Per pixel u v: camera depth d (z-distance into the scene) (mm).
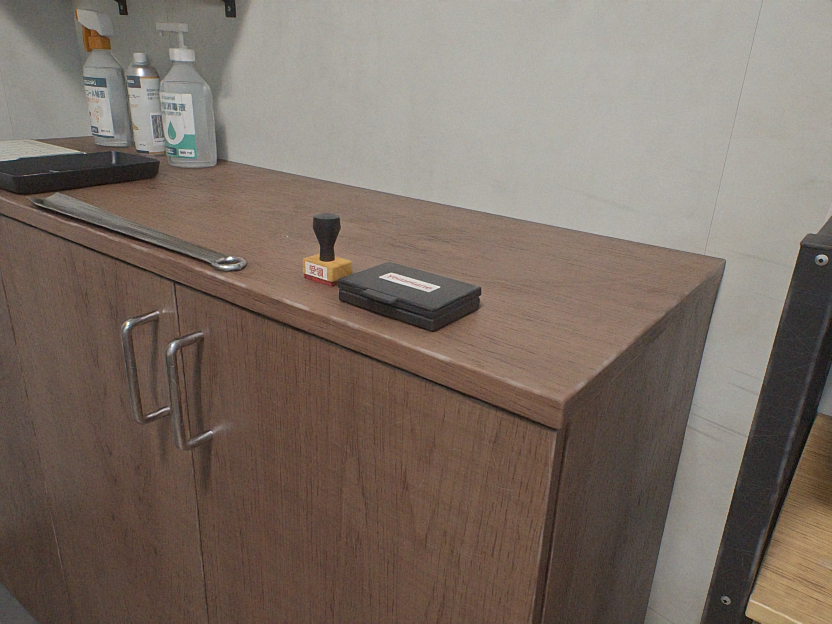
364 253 636
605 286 570
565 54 706
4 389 987
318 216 536
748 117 618
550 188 760
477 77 778
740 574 415
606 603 629
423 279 512
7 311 891
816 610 413
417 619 526
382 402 481
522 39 731
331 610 601
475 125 798
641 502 643
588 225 744
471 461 442
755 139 619
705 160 650
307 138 981
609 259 647
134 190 859
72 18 1276
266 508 623
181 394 664
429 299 471
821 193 599
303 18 920
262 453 601
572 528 468
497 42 751
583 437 433
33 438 969
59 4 1252
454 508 465
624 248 686
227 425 625
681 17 629
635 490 607
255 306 538
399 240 684
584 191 735
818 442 593
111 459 817
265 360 557
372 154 911
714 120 636
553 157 747
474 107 792
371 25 852
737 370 688
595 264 629
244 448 618
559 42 707
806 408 633
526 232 734
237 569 693
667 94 655
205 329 602
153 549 814
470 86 787
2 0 1180
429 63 814
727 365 692
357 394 496
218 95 1080
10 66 1213
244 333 565
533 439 404
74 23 1281
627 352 459
